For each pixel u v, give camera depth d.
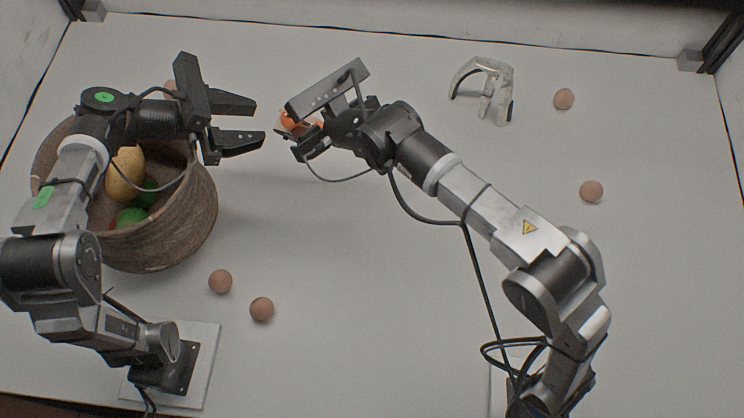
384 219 1.052
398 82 1.204
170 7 1.275
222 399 0.902
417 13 1.211
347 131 0.702
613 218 1.053
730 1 0.066
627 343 0.944
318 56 1.238
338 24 1.272
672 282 0.994
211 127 0.778
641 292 0.986
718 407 0.895
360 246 1.027
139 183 0.938
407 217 1.054
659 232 1.040
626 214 1.057
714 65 1.189
